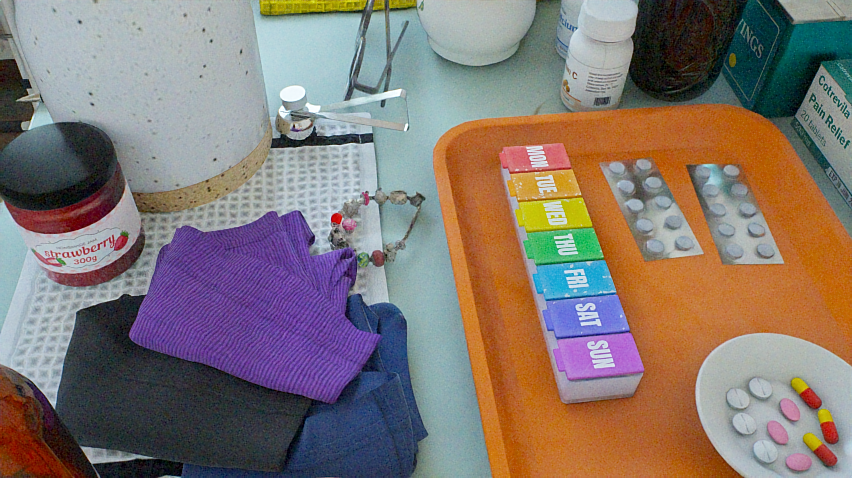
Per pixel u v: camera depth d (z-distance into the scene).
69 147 0.439
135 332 0.413
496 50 0.610
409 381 0.425
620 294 0.478
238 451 0.372
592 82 0.569
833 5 0.540
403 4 0.684
